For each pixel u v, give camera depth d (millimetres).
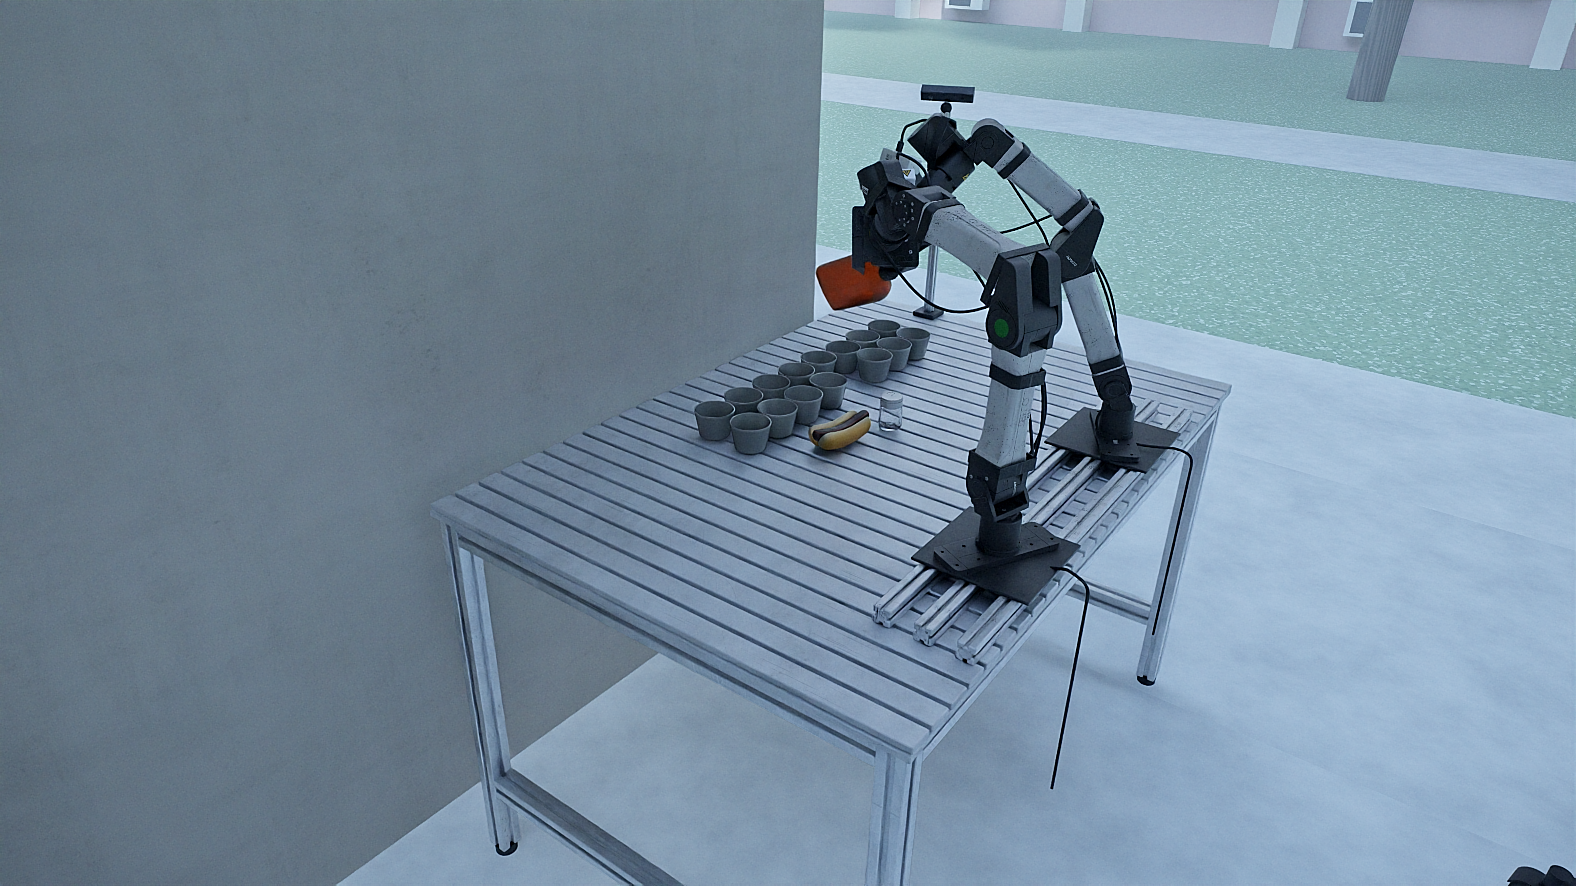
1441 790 2340
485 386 1995
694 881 2085
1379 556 3208
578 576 1580
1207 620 2898
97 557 1508
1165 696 2609
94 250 1388
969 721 2515
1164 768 2386
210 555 1646
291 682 1838
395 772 2102
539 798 1995
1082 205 1744
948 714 1338
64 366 1400
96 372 1434
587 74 1972
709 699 2570
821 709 1341
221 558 1663
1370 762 2415
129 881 1699
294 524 1751
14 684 1467
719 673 1463
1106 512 1756
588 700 2546
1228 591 3026
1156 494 3533
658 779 2329
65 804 1577
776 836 2191
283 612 1784
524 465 1895
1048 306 1419
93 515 1486
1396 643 2819
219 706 1738
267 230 1567
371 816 2084
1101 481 1878
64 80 1305
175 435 1547
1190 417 2128
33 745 1513
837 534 1706
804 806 2266
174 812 1728
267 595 1749
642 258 2241
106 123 1356
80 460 1451
